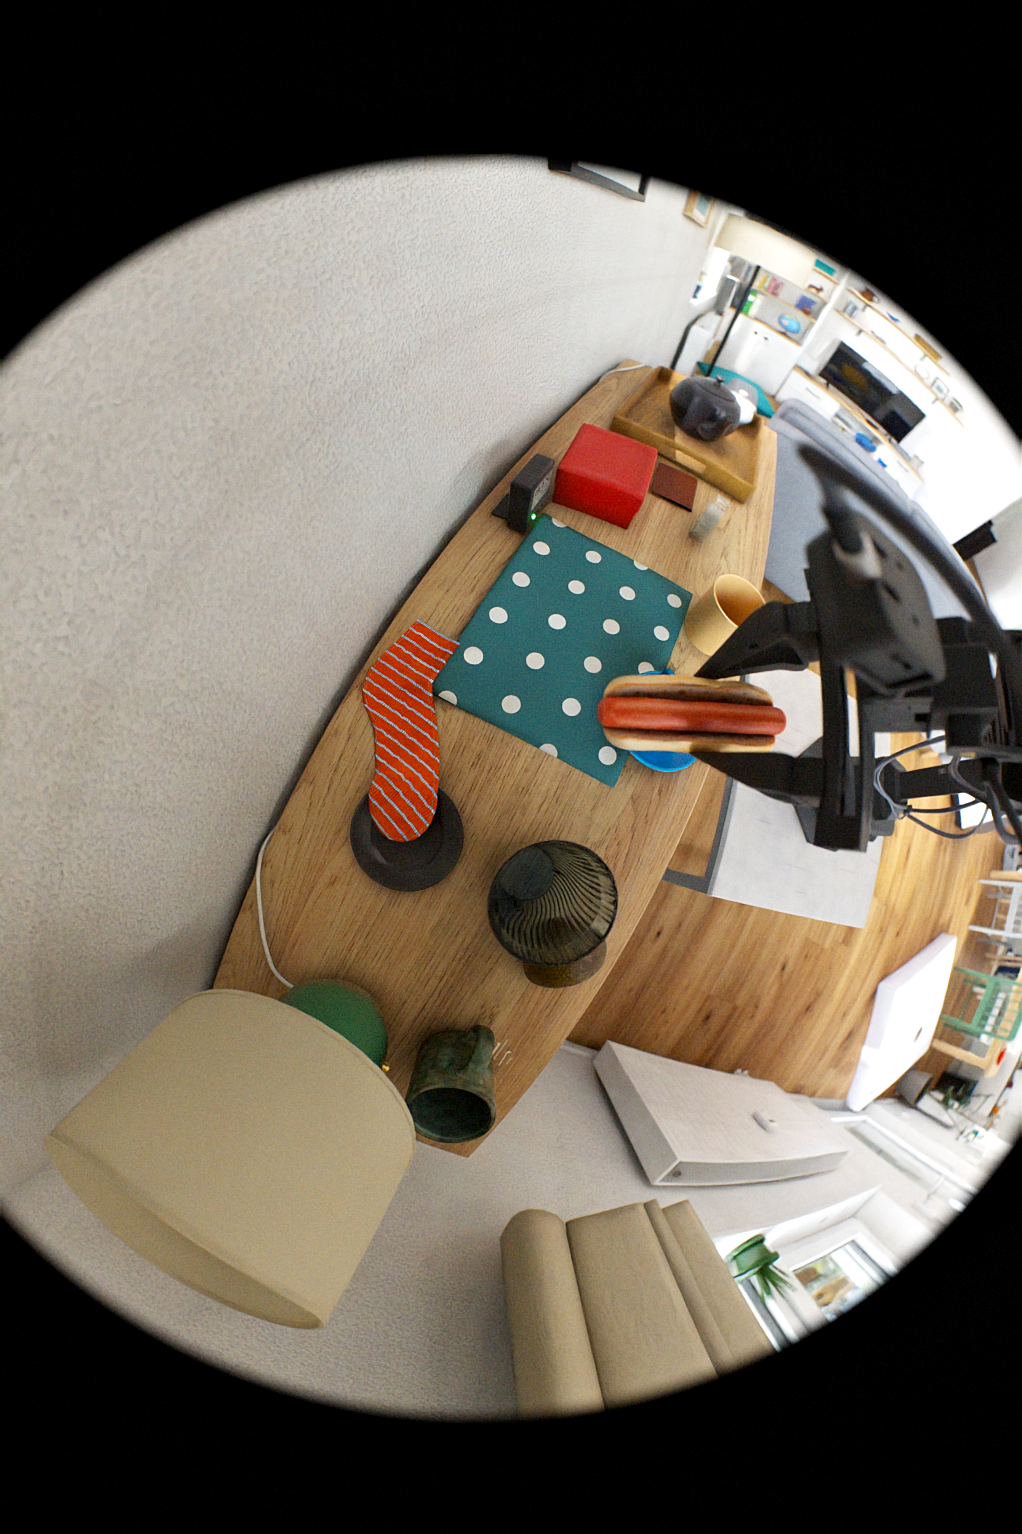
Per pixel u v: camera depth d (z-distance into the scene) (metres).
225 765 0.300
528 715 0.421
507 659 0.425
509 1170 0.484
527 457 0.455
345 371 0.146
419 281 0.101
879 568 0.054
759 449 0.421
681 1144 0.528
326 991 0.327
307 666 0.349
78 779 0.151
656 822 0.413
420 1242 0.269
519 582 0.428
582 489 0.400
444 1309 0.151
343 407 0.173
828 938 1.166
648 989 1.164
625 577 0.436
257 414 0.126
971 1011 1.048
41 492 0.051
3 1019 0.088
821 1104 1.078
